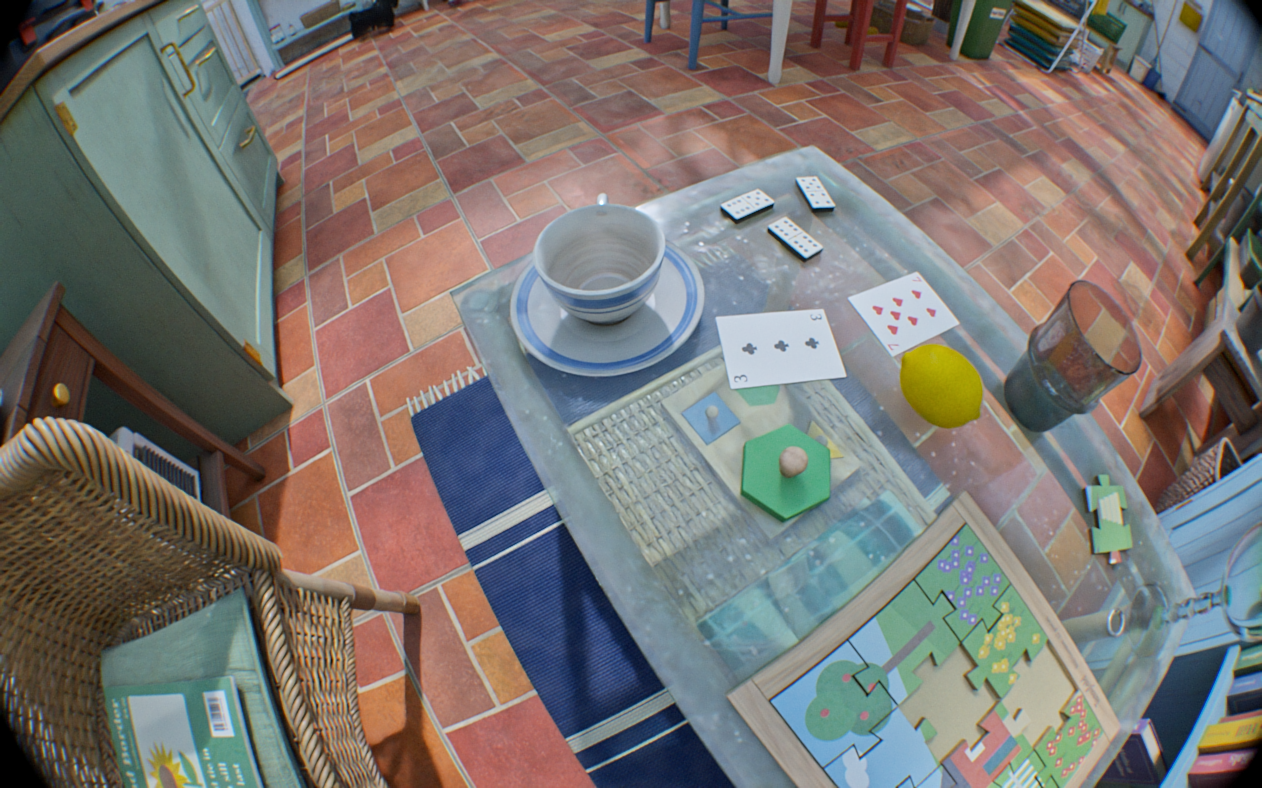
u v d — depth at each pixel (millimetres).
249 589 348
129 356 531
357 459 816
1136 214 1167
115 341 493
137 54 399
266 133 1664
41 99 167
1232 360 701
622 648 643
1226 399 522
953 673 228
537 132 1316
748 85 1435
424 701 605
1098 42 2694
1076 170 1276
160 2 448
